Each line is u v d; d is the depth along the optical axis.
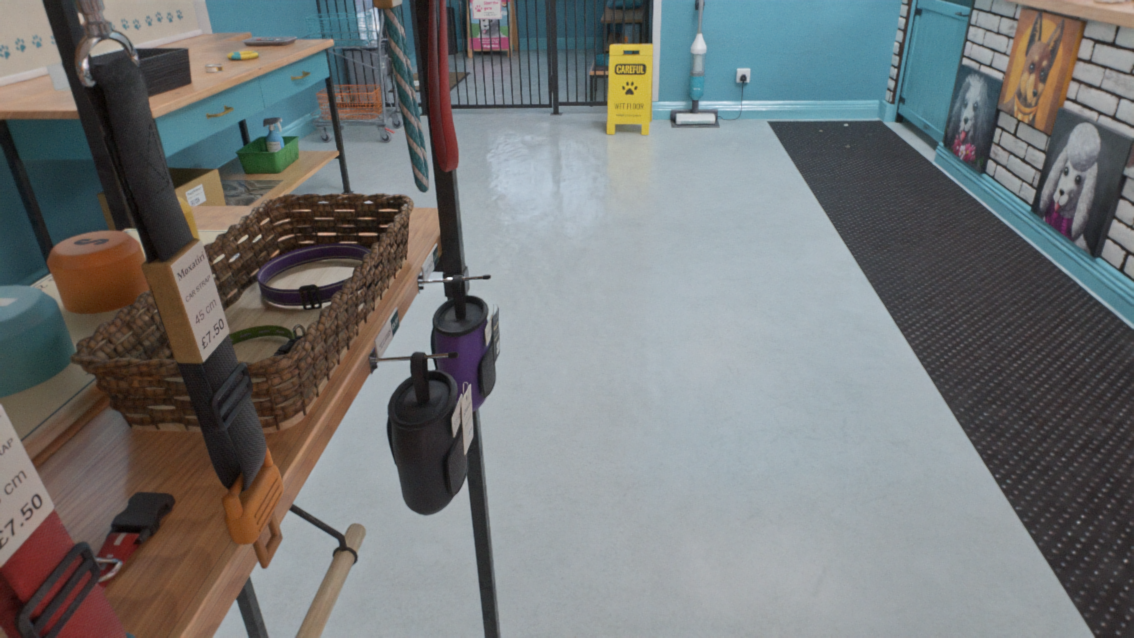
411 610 1.557
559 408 2.193
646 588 1.593
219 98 2.748
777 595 1.568
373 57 5.689
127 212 1.005
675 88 5.254
